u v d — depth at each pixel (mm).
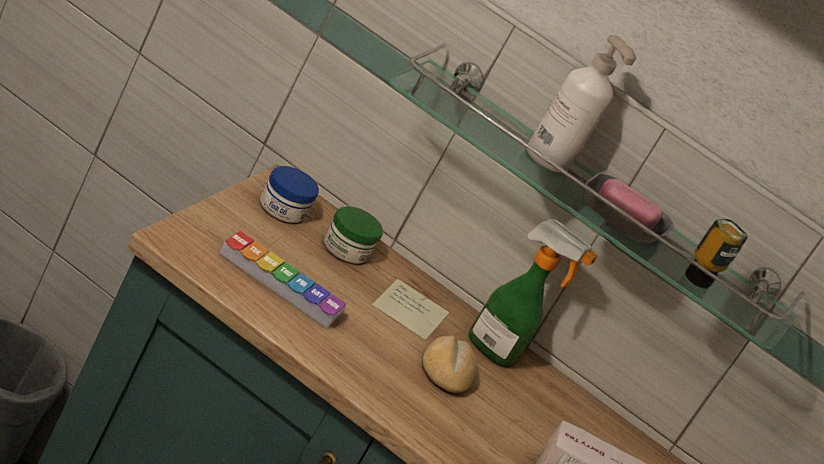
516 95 2333
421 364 2274
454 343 2255
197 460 2308
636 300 2339
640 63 2250
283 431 2227
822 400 2258
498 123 2201
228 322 2187
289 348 2167
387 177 2463
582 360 2404
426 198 2443
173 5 2546
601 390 2406
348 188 2498
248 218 2377
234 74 2532
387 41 2400
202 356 2253
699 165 2242
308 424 2196
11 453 2776
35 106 2720
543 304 2406
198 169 2611
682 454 2375
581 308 2381
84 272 2772
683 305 2310
